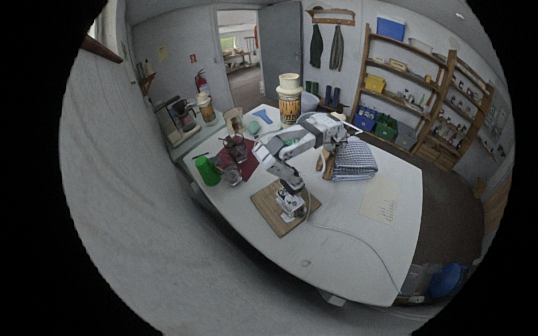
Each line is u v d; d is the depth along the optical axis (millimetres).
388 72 1413
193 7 830
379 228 295
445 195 882
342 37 1478
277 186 427
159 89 1120
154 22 545
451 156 1098
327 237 305
